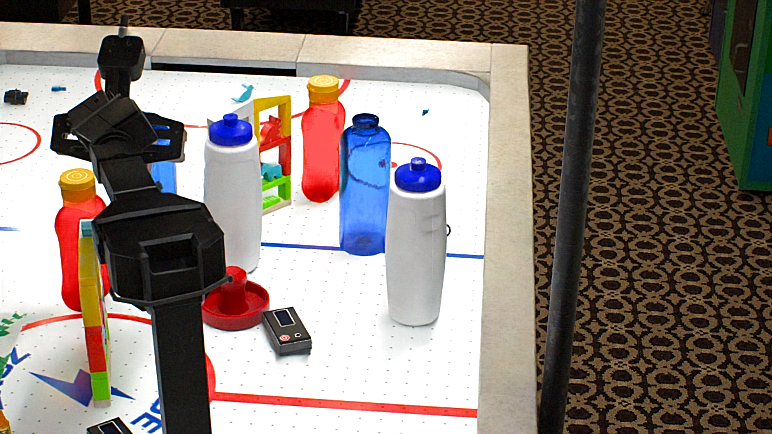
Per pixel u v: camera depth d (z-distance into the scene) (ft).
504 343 5.818
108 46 5.070
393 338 6.008
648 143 13.475
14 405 5.526
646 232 11.952
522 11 16.523
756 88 12.044
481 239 6.764
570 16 16.420
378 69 8.360
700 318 10.787
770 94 12.058
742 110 12.599
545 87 14.586
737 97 12.877
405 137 7.728
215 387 5.670
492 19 16.269
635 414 9.701
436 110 8.046
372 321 6.120
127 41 5.088
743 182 12.490
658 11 16.652
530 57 15.288
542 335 10.545
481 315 6.134
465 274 6.479
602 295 11.055
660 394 9.911
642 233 11.935
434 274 5.949
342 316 6.150
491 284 6.222
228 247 6.323
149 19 16.073
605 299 11.004
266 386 5.685
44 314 6.108
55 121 5.121
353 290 6.339
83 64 8.495
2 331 5.978
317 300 6.259
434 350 5.935
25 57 8.502
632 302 10.972
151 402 5.571
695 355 10.344
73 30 8.773
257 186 6.251
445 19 16.234
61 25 8.846
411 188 5.767
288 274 6.447
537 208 12.285
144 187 4.182
